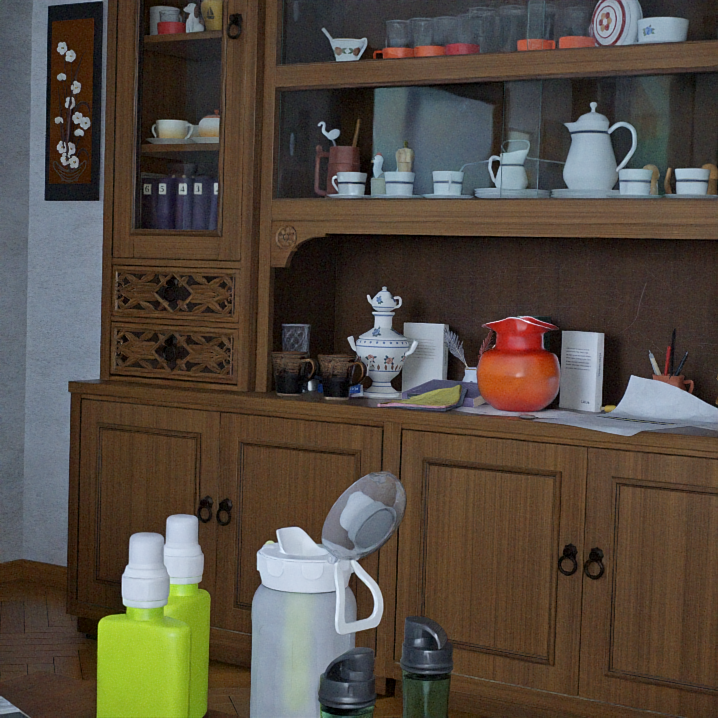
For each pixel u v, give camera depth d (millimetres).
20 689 1565
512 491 3049
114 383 3641
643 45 3002
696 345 3273
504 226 3177
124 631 1338
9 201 4273
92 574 3664
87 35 4167
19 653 3557
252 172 3480
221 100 3515
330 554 1245
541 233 3132
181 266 3602
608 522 2939
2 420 4298
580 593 2976
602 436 2933
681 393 3163
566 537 2988
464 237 3569
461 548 3116
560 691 3006
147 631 1330
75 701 1529
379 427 3214
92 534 3660
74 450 3681
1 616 3921
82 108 4185
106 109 3711
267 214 3498
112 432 3615
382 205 3332
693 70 2949
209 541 3468
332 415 3268
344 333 3757
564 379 3350
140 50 3655
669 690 2883
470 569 3106
